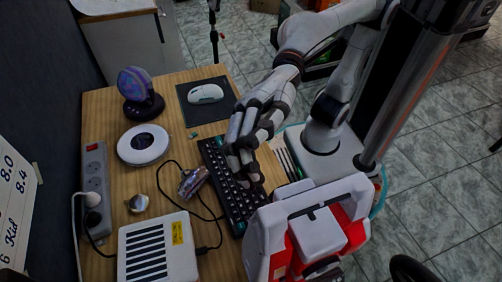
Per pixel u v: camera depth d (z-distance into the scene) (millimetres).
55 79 744
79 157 754
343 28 451
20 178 459
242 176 415
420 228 1390
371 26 813
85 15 1170
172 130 821
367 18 700
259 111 414
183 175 717
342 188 309
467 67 2327
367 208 334
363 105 1081
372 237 1357
